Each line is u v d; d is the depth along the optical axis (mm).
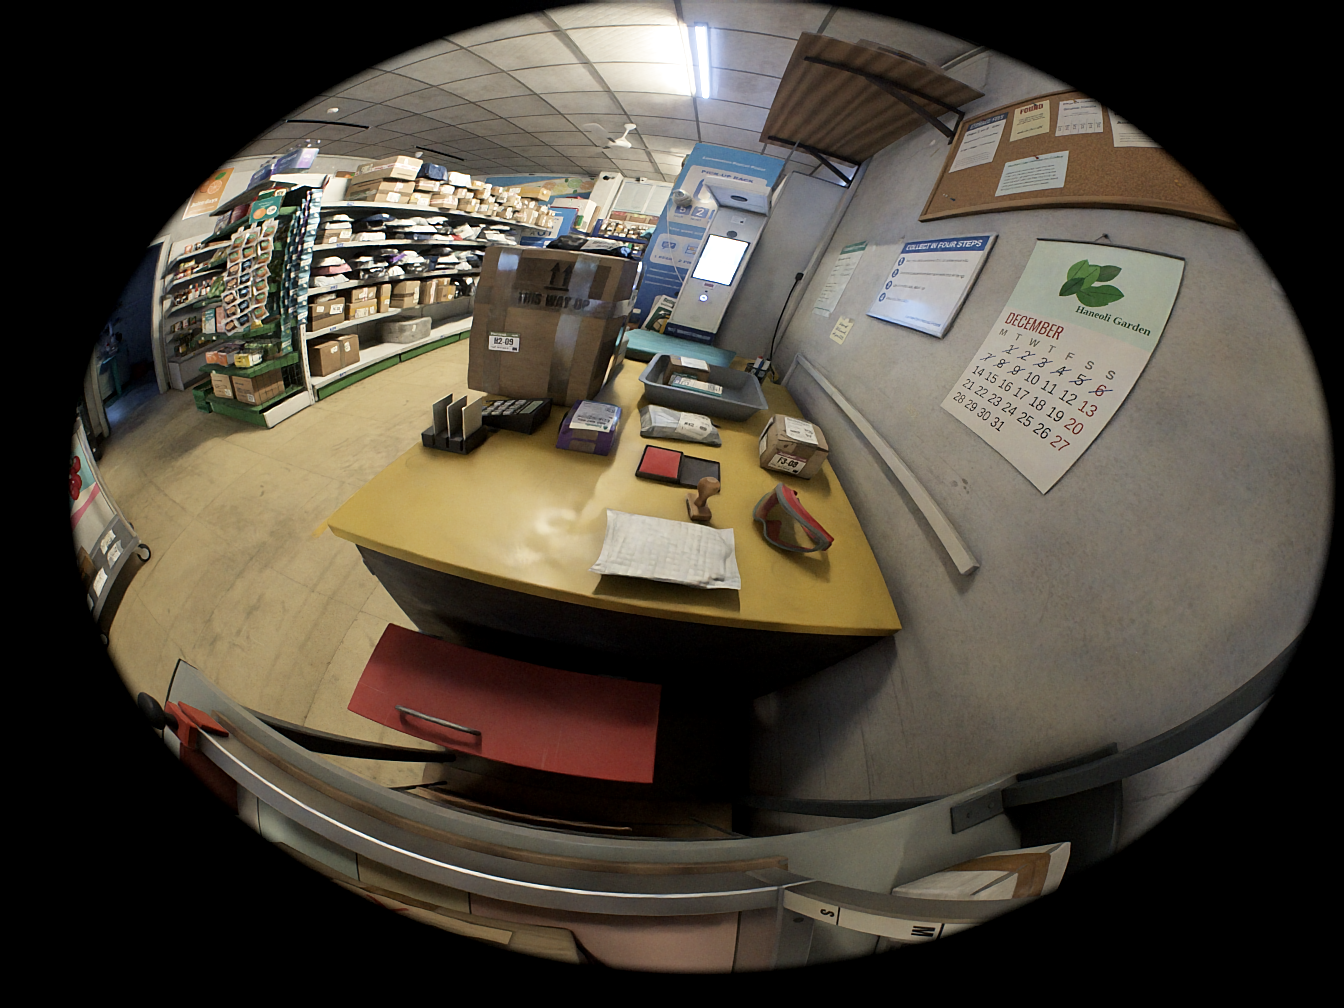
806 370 1322
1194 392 137
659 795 610
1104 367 255
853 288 1054
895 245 796
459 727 309
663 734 794
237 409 1062
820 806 310
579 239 591
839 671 588
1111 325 232
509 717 374
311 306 1172
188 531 549
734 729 829
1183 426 157
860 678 526
